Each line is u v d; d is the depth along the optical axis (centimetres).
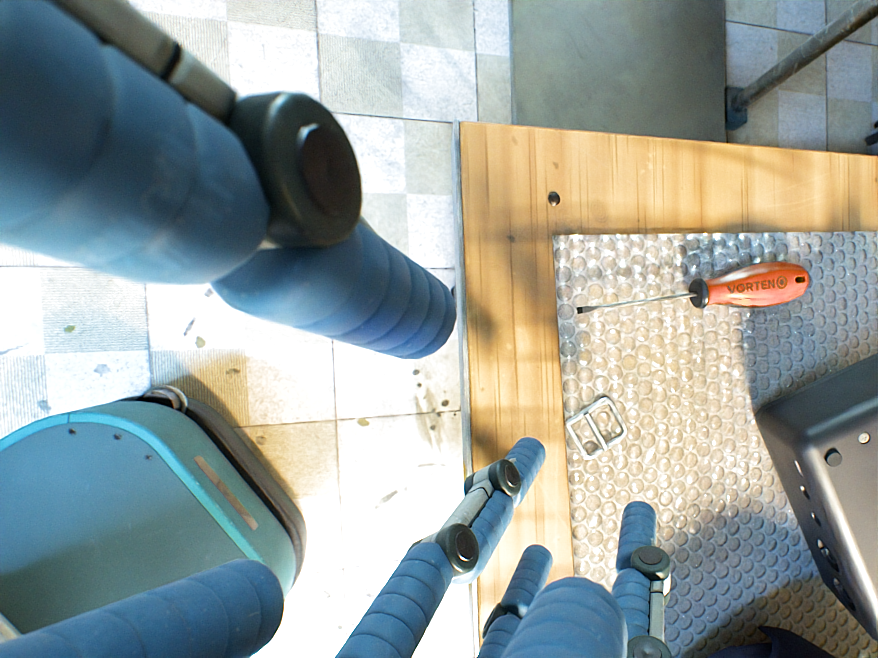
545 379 27.2
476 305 26.1
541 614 6.3
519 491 18.7
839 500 25.5
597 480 28.3
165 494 68.1
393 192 99.4
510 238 26.5
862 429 25.0
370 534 100.1
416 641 12.1
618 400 28.5
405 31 99.2
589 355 27.9
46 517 64.5
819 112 127.9
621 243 28.3
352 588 99.4
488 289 26.2
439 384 103.1
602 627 6.2
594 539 28.3
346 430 98.3
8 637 63.2
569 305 27.5
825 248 32.3
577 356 27.7
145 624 6.3
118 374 87.5
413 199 100.6
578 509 28.0
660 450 29.3
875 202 33.3
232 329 92.2
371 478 99.8
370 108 97.8
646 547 18.9
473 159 25.8
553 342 27.3
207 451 76.2
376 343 7.1
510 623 19.6
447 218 102.5
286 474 95.5
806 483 26.3
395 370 100.5
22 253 83.3
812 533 29.6
